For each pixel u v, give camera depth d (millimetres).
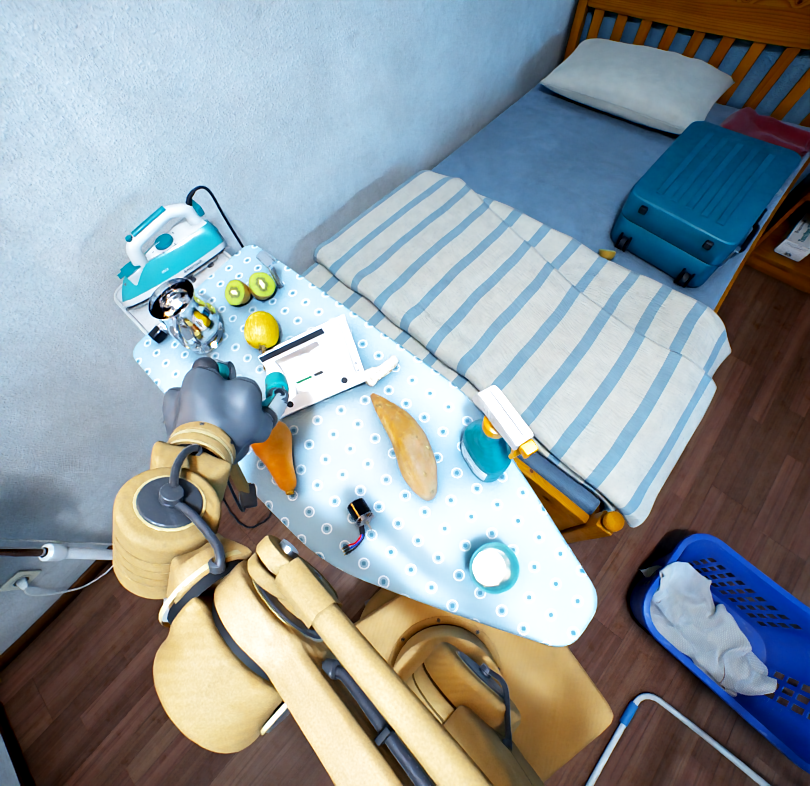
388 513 620
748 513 1337
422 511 616
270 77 901
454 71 1377
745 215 1068
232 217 1076
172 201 911
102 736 1248
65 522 1212
